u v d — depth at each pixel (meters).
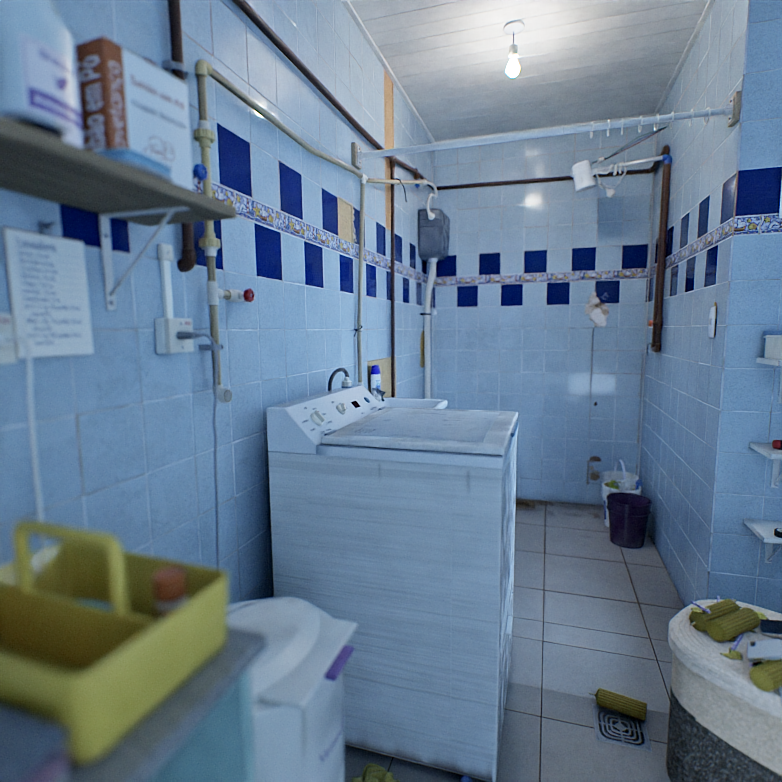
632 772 1.362
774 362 1.592
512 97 2.804
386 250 2.567
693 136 2.237
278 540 1.411
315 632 0.983
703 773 1.209
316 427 1.407
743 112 1.662
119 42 0.968
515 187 3.342
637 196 3.133
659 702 1.616
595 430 3.373
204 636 0.530
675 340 2.454
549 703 1.617
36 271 0.817
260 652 0.581
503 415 1.660
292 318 1.648
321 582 1.383
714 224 1.915
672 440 2.458
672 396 2.483
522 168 3.315
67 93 0.719
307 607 1.067
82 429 0.914
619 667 1.784
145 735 0.444
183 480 1.172
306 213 1.722
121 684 0.432
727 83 1.812
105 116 0.785
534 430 3.494
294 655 0.908
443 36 2.214
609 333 3.275
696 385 2.087
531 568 2.529
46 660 0.543
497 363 3.516
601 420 3.354
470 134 3.326
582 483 3.439
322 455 1.337
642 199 3.126
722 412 1.784
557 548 2.759
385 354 2.598
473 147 3.392
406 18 2.082
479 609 1.255
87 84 0.792
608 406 3.330
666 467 2.565
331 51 1.879
